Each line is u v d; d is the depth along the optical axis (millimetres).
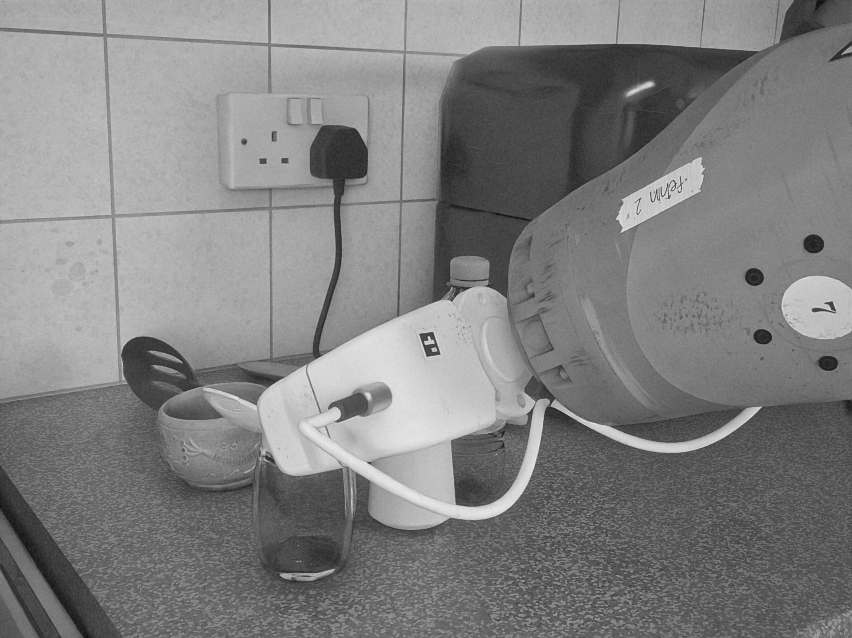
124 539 591
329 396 376
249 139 872
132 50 829
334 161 893
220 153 887
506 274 827
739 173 313
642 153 366
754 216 308
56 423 782
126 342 880
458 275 629
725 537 619
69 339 849
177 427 639
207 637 491
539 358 380
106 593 529
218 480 649
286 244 954
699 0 1222
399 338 376
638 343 351
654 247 337
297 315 978
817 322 308
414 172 1024
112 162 839
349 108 924
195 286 907
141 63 836
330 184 930
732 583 562
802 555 599
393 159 1006
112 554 572
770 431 816
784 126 306
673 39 1209
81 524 609
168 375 816
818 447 783
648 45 741
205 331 923
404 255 1039
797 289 306
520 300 388
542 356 378
